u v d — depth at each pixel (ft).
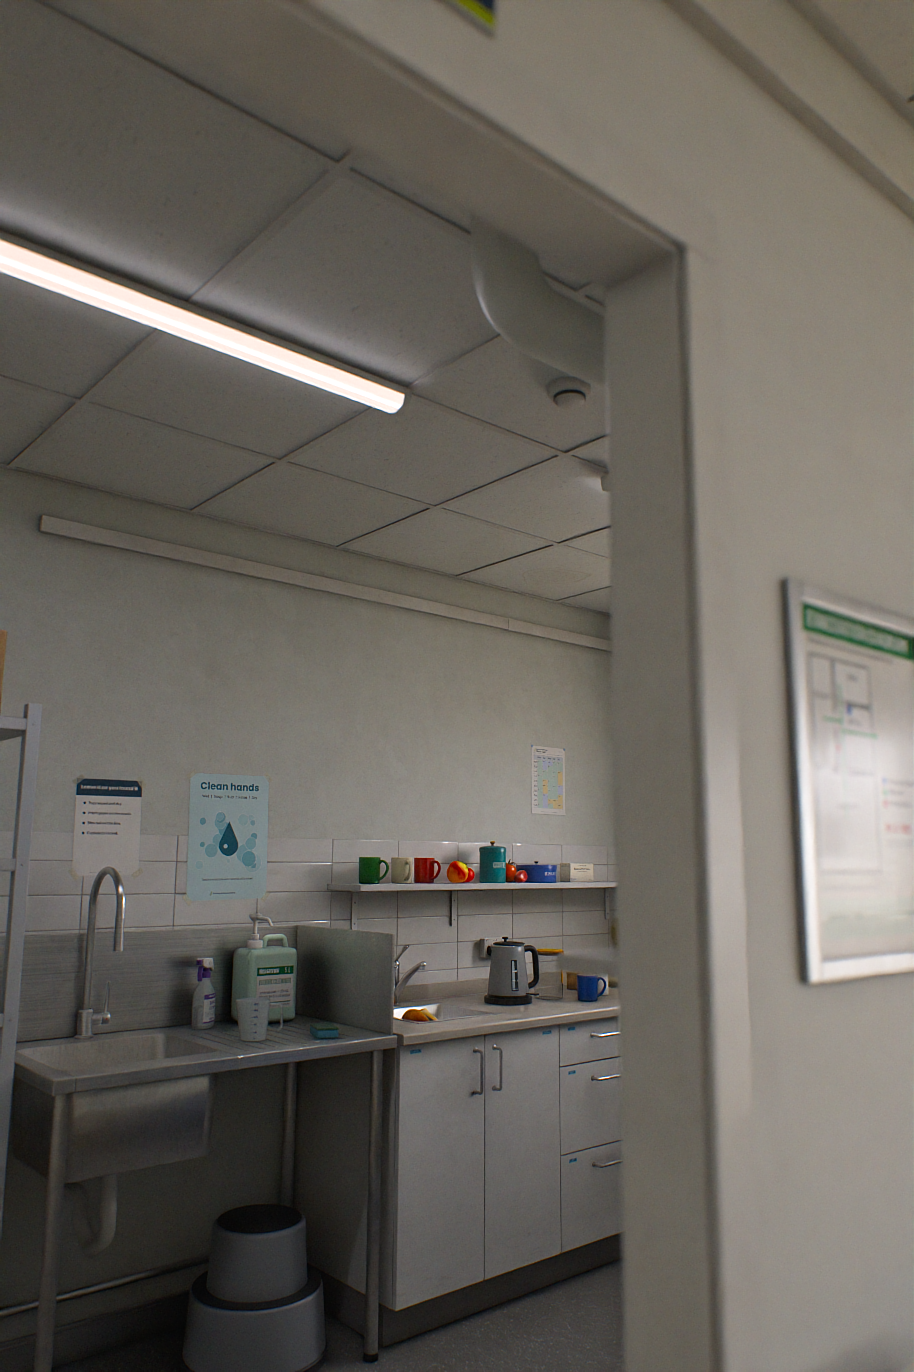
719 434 3.722
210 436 9.408
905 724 4.451
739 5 4.305
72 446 9.656
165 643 11.036
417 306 7.186
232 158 5.687
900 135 5.264
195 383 8.367
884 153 4.893
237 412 8.900
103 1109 8.392
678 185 3.821
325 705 12.299
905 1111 4.072
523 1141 11.006
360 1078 10.530
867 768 4.182
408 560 13.220
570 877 14.117
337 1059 10.876
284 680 11.964
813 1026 3.716
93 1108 8.340
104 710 10.500
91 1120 8.321
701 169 3.942
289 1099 11.057
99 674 10.513
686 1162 3.267
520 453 9.743
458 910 13.269
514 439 9.422
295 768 11.914
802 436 4.202
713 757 3.450
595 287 6.895
